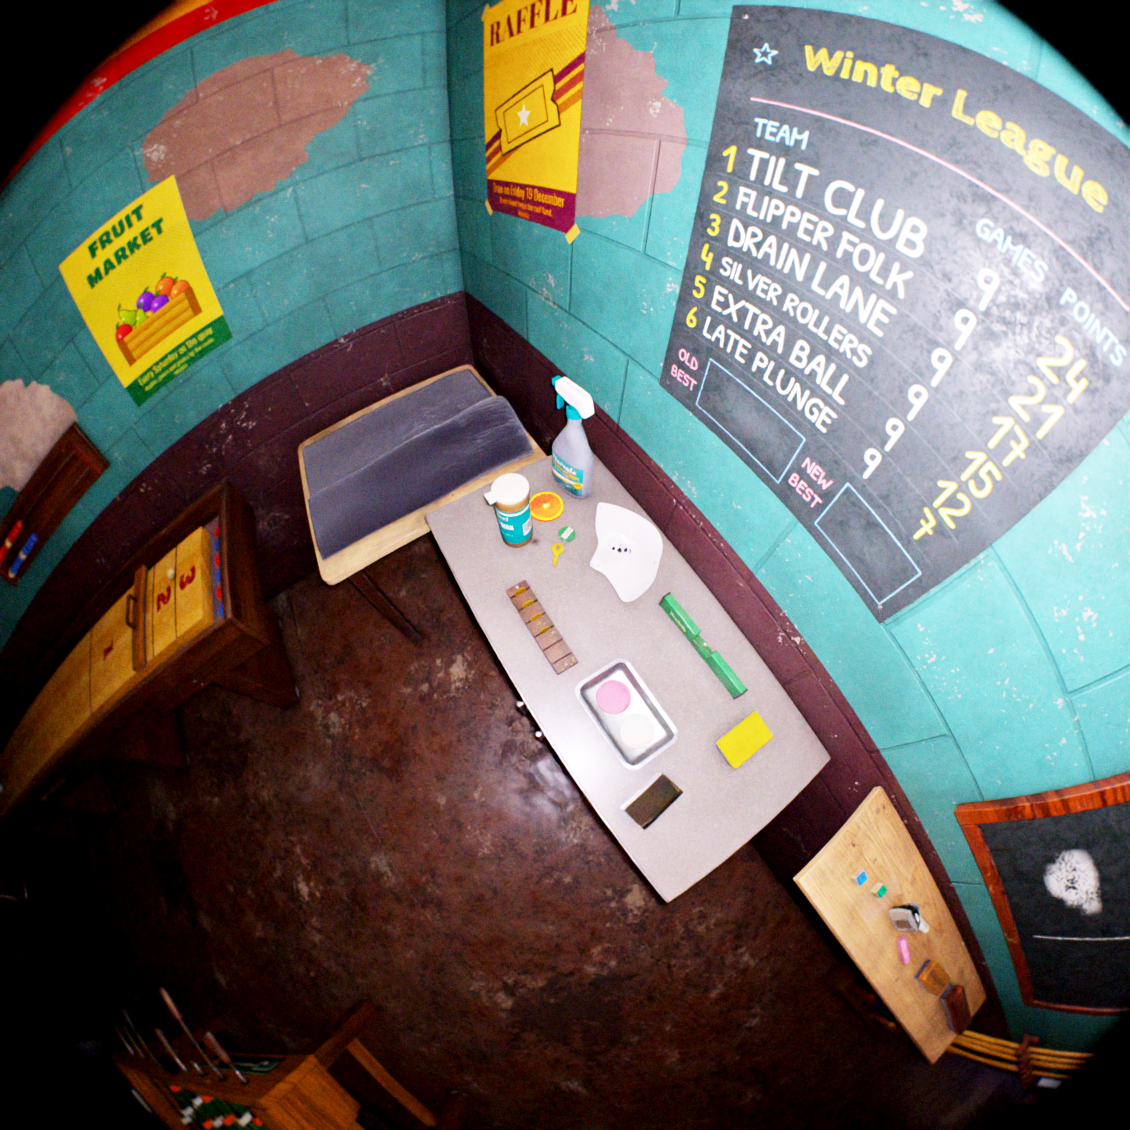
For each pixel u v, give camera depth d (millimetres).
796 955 995
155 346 519
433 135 576
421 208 781
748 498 580
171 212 275
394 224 780
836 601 503
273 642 1436
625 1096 609
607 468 939
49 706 468
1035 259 81
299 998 697
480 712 1507
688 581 809
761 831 1134
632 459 822
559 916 1133
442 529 834
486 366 1323
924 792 423
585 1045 797
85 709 550
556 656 709
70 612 648
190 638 813
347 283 854
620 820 592
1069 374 106
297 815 1192
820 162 183
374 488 1021
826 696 600
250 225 491
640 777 629
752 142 216
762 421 469
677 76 195
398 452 1055
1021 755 241
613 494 900
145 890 671
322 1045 402
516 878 1202
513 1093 600
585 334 718
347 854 1155
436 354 1291
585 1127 471
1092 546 135
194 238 392
